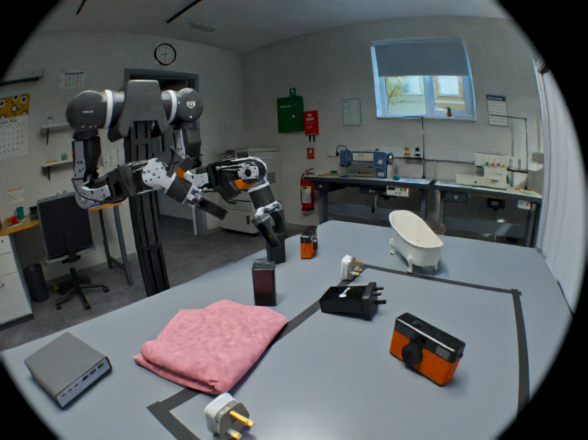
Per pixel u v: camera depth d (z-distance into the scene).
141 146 0.653
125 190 0.594
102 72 2.145
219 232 3.729
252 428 0.248
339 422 0.250
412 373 0.308
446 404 0.236
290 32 2.916
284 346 0.405
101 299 1.884
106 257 2.486
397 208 2.835
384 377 0.313
